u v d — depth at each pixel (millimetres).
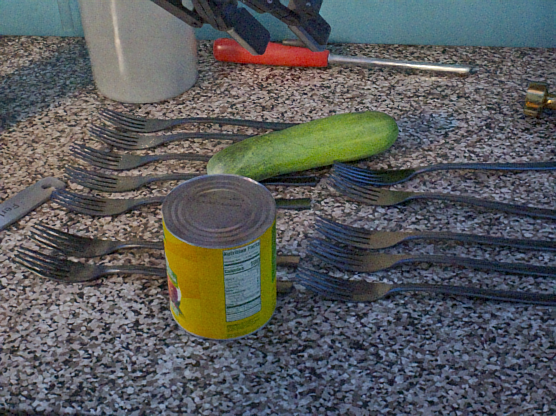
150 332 743
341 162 916
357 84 1058
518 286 780
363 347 726
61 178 919
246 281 706
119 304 770
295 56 1083
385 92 1043
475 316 752
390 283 786
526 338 730
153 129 985
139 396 688
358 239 830
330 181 882
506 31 1121
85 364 715
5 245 834
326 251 822
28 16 1165
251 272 704
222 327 726
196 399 685
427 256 798
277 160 887
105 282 793
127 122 994
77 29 1168
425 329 741
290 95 1041
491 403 677
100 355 723
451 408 674
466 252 817
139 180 907
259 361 716
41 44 1151
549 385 689
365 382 696
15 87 1066
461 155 940
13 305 770
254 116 1007
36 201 881
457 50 1119
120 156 945
